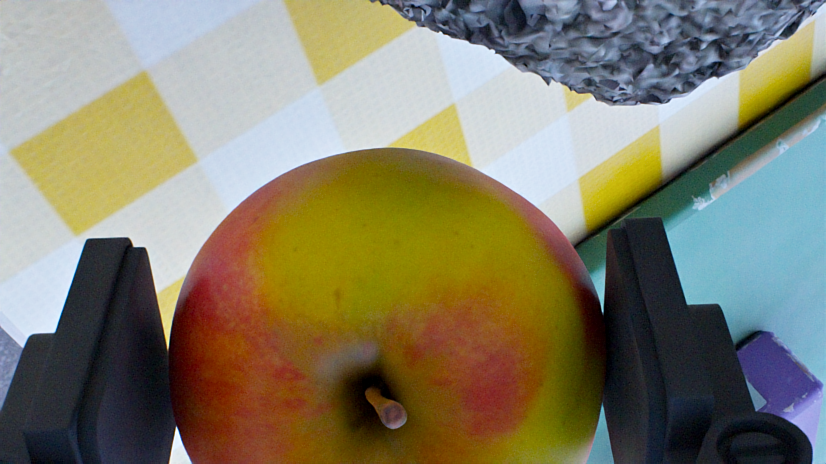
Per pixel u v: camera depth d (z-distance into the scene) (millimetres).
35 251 224
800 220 380
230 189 243
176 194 235
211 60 218
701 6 151
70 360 150
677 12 152
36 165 211
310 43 229
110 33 202
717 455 143
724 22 155
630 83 165
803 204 373
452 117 268
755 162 340
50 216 221
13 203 214
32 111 203
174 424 186
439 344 160
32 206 217
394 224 163
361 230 162
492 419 163
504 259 164
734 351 167
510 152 290
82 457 145
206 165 235
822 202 381
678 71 164
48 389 146
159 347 178
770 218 366
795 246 391
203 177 236
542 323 165
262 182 247
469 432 163
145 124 219
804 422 414
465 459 164
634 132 315
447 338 160
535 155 296
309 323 161
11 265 223
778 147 342
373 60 242
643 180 334
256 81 228
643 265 167
